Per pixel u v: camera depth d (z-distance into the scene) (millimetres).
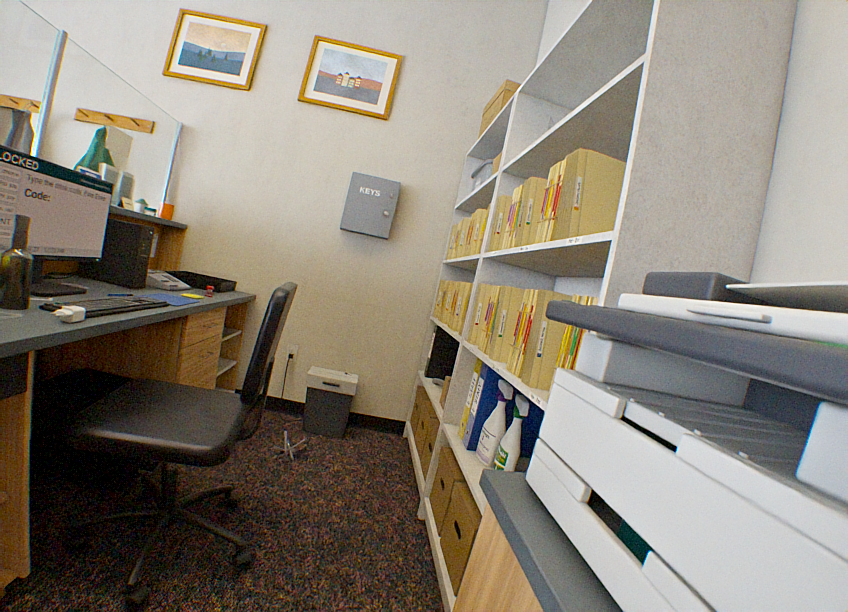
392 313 2436
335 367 2430
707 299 435
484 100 2349
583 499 435
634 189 629
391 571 1245
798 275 586
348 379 2231
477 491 1044
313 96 2206
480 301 1471
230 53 2105
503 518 506
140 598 842
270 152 2223
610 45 1031
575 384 509
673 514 299
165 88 2086
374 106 2261
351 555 1282
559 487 485
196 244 2229
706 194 649
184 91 2104
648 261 648
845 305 358
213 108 2142
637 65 642
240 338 2312
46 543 945
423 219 2392
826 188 555
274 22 2122
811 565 189
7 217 895
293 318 2361
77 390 1367
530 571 404
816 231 564
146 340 1435
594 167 852
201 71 2096
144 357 1441
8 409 721
